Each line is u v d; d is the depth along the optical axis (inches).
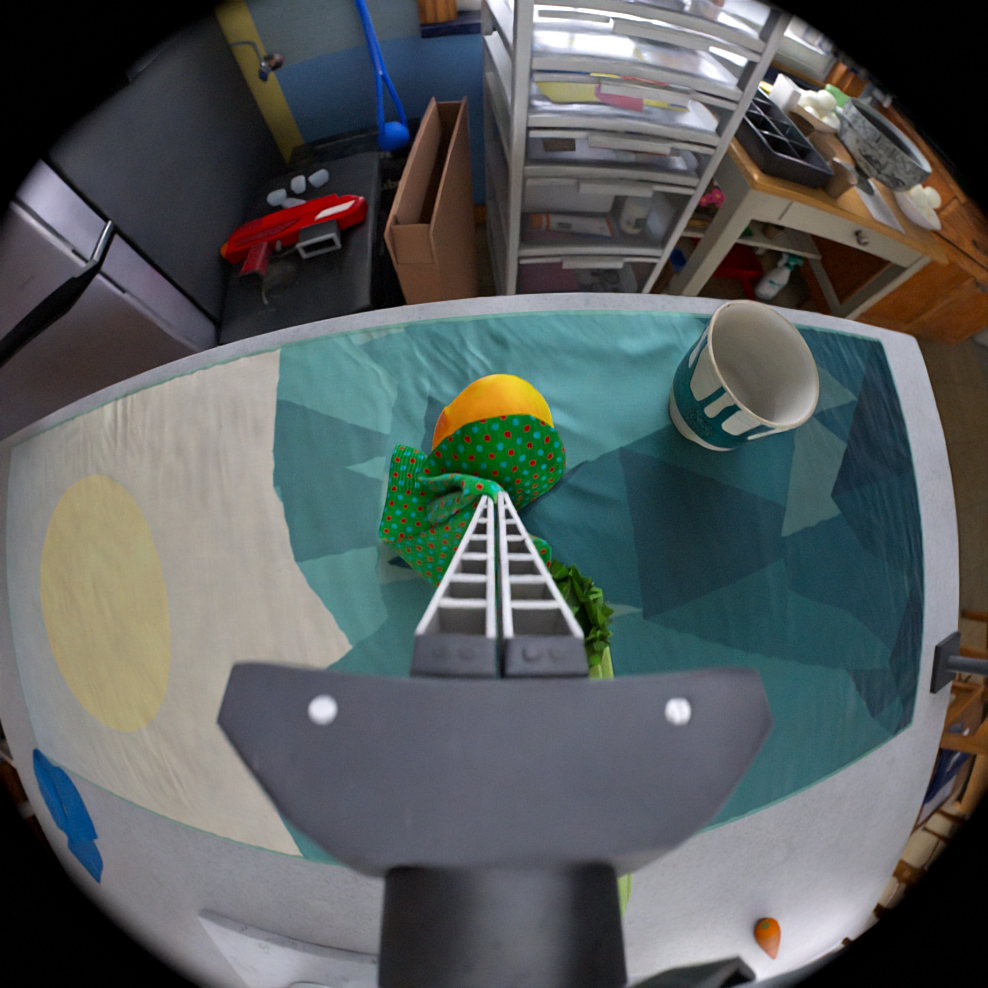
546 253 27.36
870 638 10.65
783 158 14.46
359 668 10.74
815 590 10.92
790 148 14.88
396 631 10.87
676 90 12.15
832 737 10.21
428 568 9.99
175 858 9.42
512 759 2.80
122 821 9.51
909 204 15.45
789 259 36.26
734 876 9.55
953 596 10.75
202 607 10.90
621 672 10.72
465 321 11.95
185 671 10.61
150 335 16.66
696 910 9.35
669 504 11.28
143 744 10.16
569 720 3.10
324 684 3.25
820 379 11.82
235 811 9.97
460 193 22.82
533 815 2.40
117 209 10.49
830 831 9.58
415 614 10.93
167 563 11.05
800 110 16.48
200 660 10.68
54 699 10.15
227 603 10.92
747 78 10.37
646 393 11.67
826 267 36.54
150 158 11.35
